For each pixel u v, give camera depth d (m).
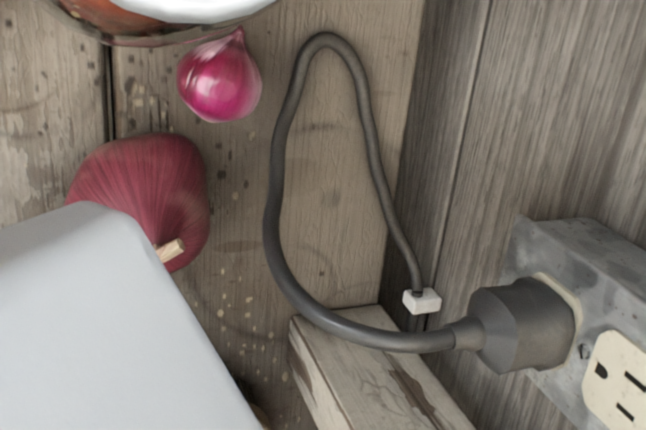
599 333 0.218
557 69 0.285
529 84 0.304
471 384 0.369
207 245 0.343
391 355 0.358
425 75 0.395
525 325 0.218
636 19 0.243
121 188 0.259
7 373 0.073
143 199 0.259
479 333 0.222
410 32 0.331
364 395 0.325
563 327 0.222
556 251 0.235
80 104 0.286
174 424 0.095
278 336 0.390
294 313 0.387
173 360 0.096
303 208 0.355
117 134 0.301
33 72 0.273
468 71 0.351
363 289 0.399
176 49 0.291
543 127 0.296
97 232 0.088
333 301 0.394
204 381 0.102
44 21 0.266
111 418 0.085
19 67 0.270
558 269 0.235
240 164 0.329
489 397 0.353
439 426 0.310
